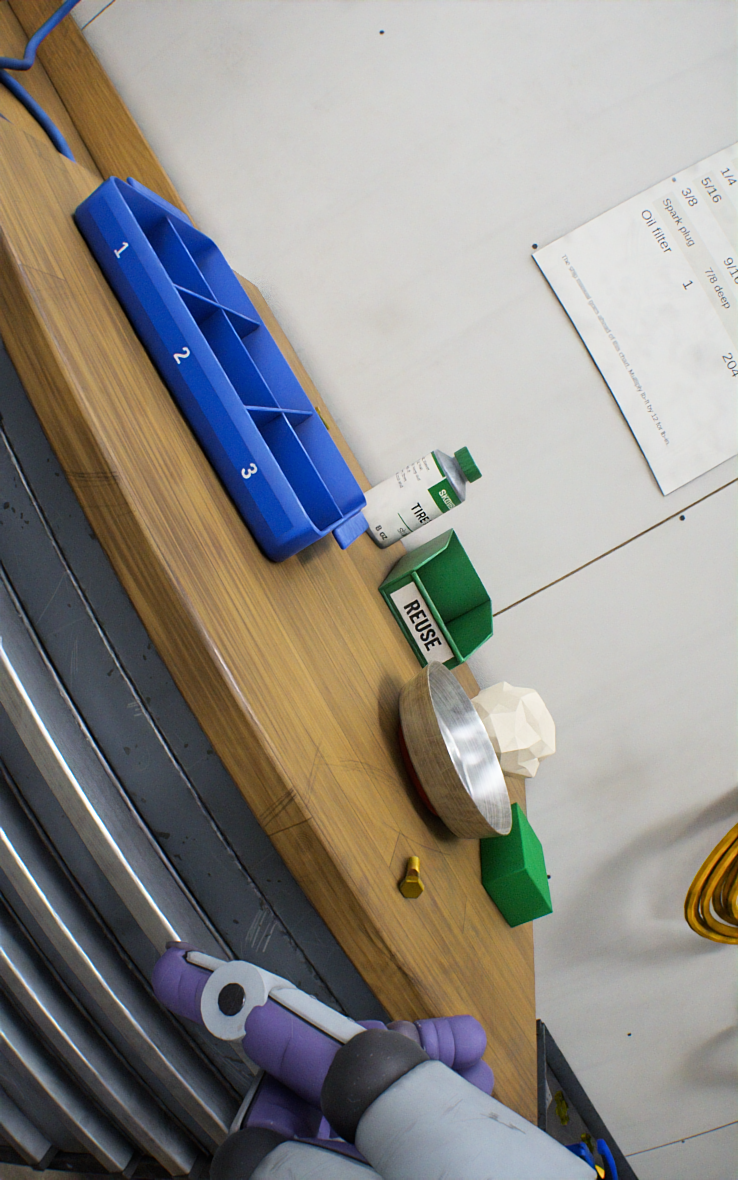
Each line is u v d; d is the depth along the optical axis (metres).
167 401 0.370
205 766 0.314
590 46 0.642
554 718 0.846
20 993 0.365
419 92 0.712
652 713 0.810
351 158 0.754
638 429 0.740
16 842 0.338
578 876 0.884
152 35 0.771
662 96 0.636
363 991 0.322
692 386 0.711
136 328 0.370
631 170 0.672
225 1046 0.358
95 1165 0.448
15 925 0.383
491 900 0.469
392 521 0.663
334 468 0.555
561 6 0.636
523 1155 0.078
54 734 0.309
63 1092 0.405
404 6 0.685
